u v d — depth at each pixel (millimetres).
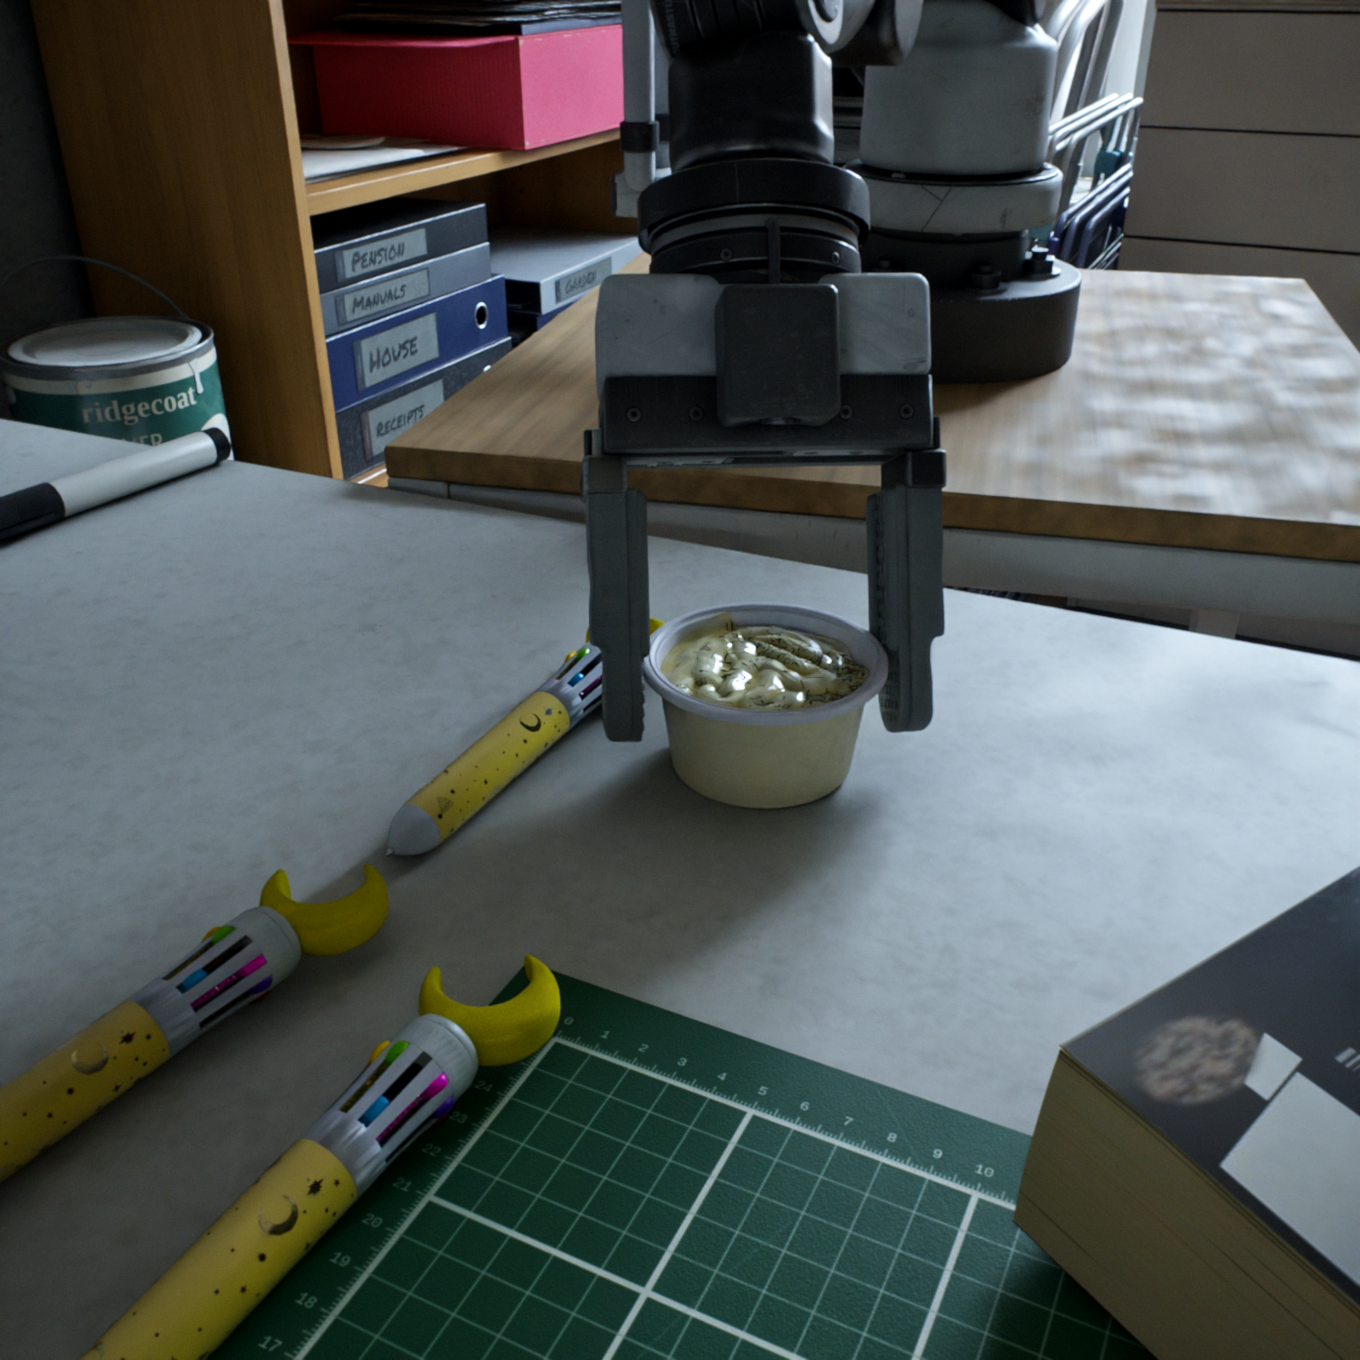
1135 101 2033
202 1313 234
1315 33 1692
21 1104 278
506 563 560
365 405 1396
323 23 1590
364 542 580
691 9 389
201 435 654
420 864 377
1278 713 449
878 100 712
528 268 1728
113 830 391
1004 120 692
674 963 340
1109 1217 238
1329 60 1699
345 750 430
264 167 1214
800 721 375
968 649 491
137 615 517
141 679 472
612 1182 276
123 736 438
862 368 384
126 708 454
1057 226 1716
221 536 586
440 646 494
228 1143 289
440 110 1539
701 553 569
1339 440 644
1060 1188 247
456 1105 294
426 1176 277
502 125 1514
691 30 393
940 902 361
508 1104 294
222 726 443
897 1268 258
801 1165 279
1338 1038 243
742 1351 243
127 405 1125
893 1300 252
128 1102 299
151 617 516
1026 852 381
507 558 564
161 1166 284
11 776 417
